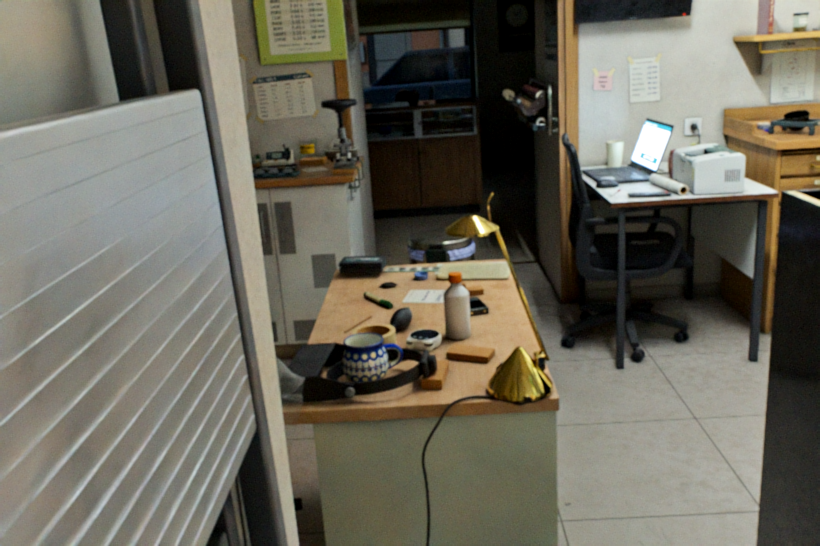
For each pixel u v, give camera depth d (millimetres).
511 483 1512
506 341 1728
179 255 390
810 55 3845
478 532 1545
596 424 2909
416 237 3097
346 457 1501
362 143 4496
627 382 3237
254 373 509
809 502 1647
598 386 3219
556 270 4356
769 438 1832
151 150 364
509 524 1539
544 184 4625
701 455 2652
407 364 1641
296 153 4021
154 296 352
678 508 2370
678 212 4081
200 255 424
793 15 3661
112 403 299
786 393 1727
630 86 3898
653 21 3811
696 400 3042
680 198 3132
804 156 3394
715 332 3696
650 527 2289
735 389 3111
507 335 1763
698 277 4181
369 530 1547
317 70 3901
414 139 6344
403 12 8626
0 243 232
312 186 3437
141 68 427
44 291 253
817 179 3420
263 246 3519
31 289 248
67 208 276
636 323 3876
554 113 4109
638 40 3838
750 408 2950
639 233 3706
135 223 337
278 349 3732
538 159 4819
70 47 422
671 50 3849
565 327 3888
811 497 1636
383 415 1461
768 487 1854
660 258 3354
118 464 299
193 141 425
